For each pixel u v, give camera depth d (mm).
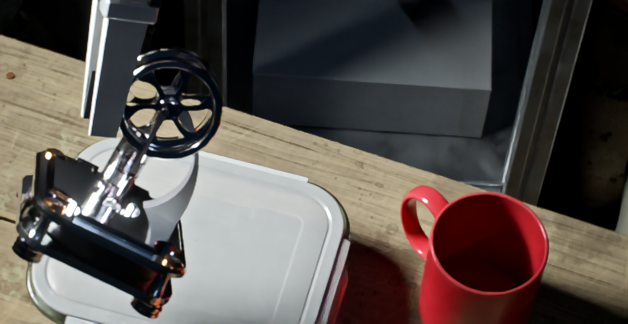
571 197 2316
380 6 2143
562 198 2315
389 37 2120
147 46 2411
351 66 2097
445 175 2145
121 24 1099
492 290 1350
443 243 1321
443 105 2119
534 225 1282
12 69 1440
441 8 2145
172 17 2437
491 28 2133
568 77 1923
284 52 2103
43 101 1426
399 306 1345
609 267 1369
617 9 2474
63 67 1443
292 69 2091
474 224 1318
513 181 2100
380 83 2089
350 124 2162
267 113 2152
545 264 1257
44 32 2416
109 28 1099
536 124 2012
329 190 1394
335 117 2152
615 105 2392
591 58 2371
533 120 1994
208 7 1855
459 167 2151
